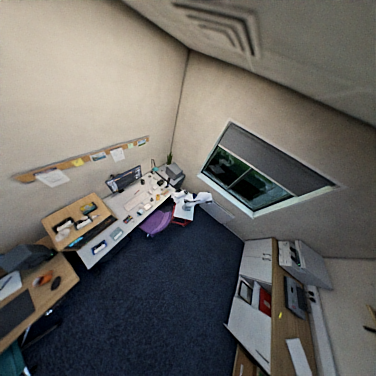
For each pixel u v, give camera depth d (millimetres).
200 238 2213
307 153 948
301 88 671
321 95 612
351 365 801
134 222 1407
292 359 898
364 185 826
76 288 1288
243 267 1903
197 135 1602
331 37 228
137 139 1289
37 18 400
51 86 544
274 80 797
